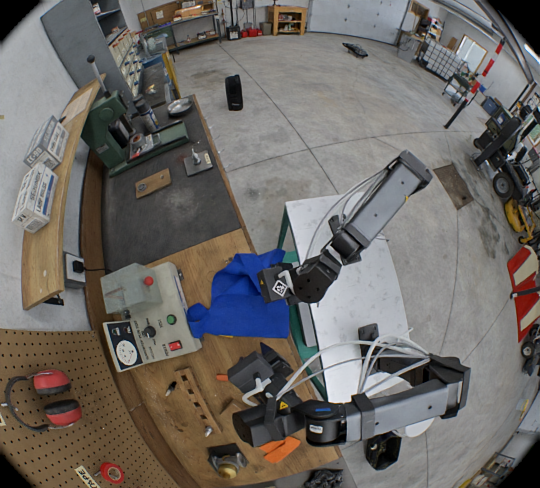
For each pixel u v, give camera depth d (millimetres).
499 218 1772
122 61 692
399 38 3409
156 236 725
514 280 1434
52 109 409
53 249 293
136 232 730
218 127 2055
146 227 735
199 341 600
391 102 2331
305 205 755
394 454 912
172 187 785
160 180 784
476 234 1688
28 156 259
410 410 188
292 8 2418
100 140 628
